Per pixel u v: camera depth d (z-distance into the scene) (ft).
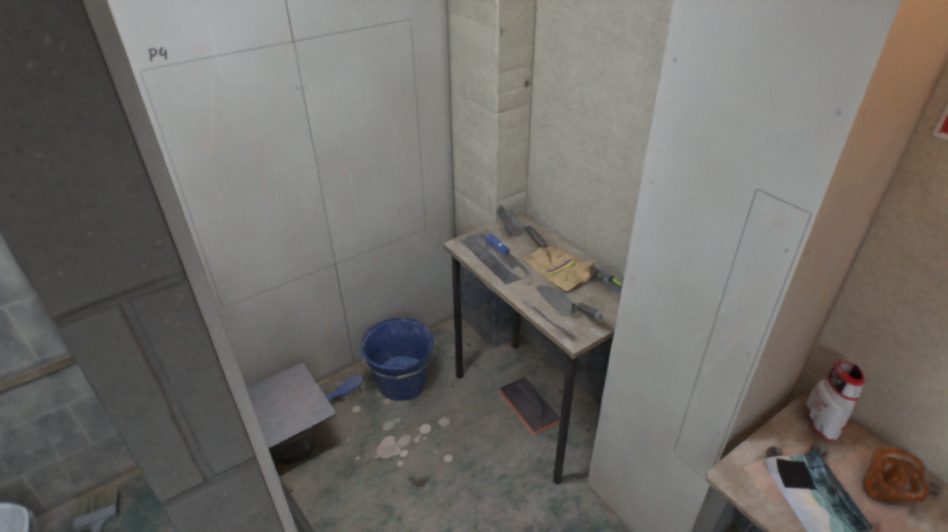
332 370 9.006
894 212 4.398
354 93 6.988
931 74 3.745
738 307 4.532
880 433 5.126
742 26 3.721
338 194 7.539
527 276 6.997
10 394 6.338
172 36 5.601
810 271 4.234
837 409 4.836
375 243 8.289
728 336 4.717
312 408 7.546
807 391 5.583
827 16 3.303
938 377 4.562
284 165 6.911
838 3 3.235
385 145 7.596
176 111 5.941
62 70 1.102
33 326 6.138
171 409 1.609
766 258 4.177
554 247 7.446
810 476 4.799
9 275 5.775
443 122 7.961
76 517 7.167
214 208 6.665
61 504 7.364
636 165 6.330
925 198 4.198
